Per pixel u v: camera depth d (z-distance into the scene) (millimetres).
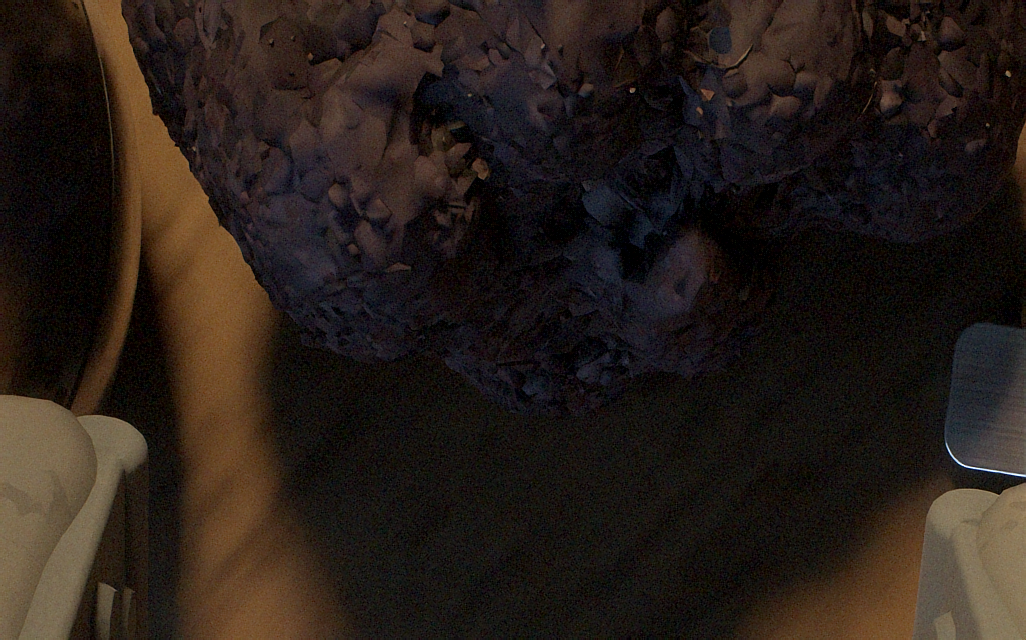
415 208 197
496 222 205
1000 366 231
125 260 220
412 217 197
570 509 239
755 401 237
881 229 216
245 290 243
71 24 211
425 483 241
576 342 219
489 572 240
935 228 214
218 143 200
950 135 208
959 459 232
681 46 197
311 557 242
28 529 105
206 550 244
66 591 104
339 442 242
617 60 193
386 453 241
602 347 220
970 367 232
